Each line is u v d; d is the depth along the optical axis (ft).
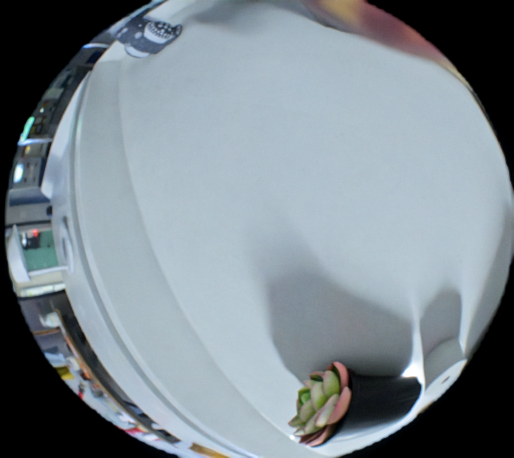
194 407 0.609
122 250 0.783
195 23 0.747
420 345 0.450
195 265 0.774
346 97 0.519
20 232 3.919
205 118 0.720
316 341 0.607
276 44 0.581
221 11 0.668
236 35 0.644
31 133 3.982
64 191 1.632
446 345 0.367
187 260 0.789
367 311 0.540
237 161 0.677
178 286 0.824
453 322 0.394
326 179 0.572
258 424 0.675
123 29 0.451
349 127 0.529
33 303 3.270
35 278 7.614
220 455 1.200
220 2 0.667
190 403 0.613
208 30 0.706
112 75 1.045
